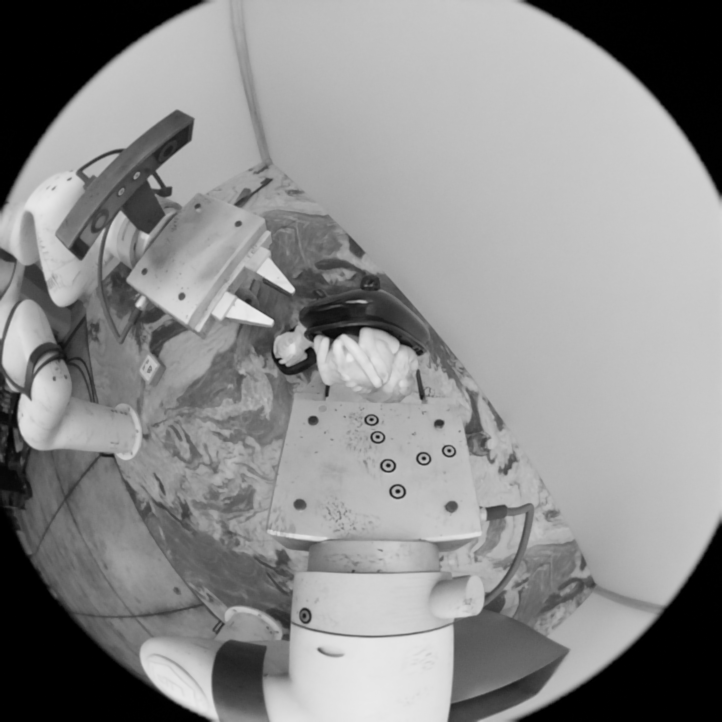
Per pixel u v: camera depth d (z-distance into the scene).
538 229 0.191
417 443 0.142
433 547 0.101
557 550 0.378
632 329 0.148
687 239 0.055
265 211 0.574
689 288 0.071
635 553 0.178
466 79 0.123
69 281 0.130
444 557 0.388
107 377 0.450
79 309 1.332
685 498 0.088
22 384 0.141
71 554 0.689
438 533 0.104
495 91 0.115
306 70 0.233
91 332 0.479
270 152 0.589
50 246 0.087
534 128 0.120
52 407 0.168
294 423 0.150
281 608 0.345
